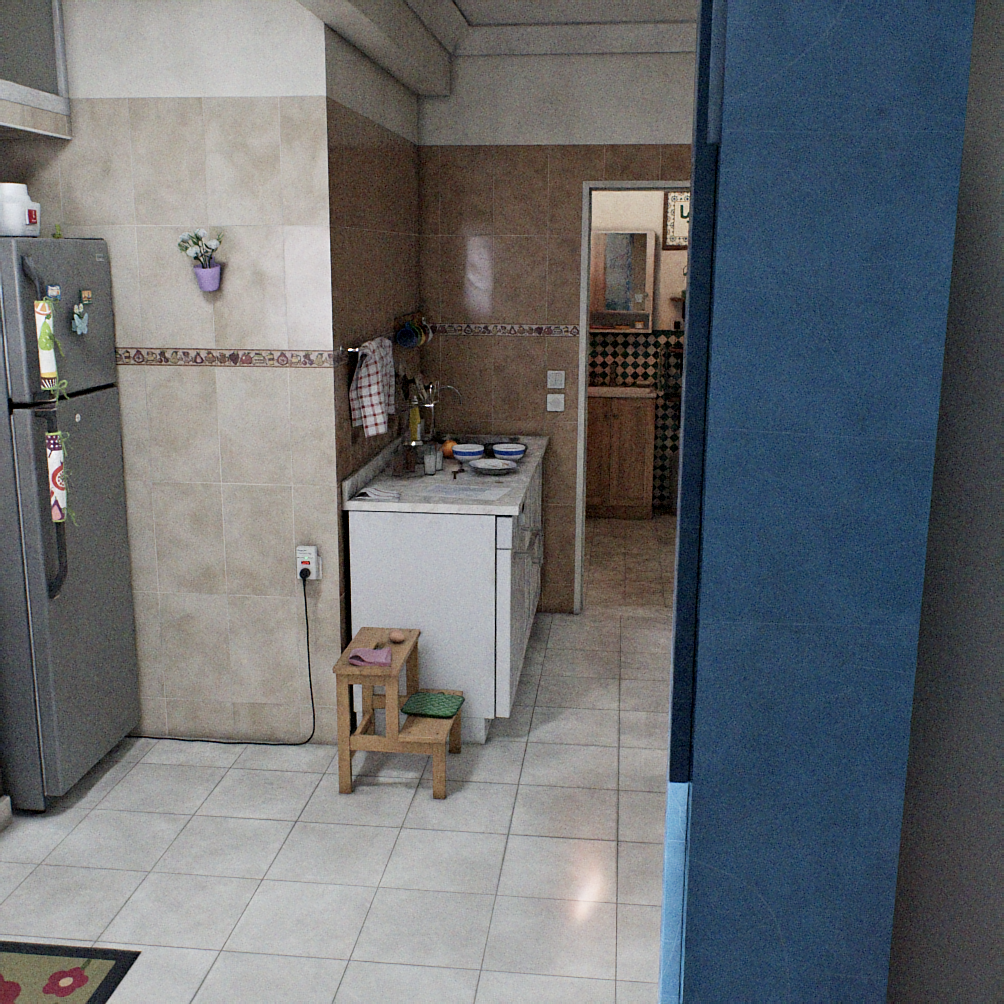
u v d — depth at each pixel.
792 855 0.551
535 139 5.005
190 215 3.633
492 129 5.017
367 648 3.680
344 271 3.798
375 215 4.243
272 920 2.928
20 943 2.819
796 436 0.509
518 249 5.116
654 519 7.426
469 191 5.086
